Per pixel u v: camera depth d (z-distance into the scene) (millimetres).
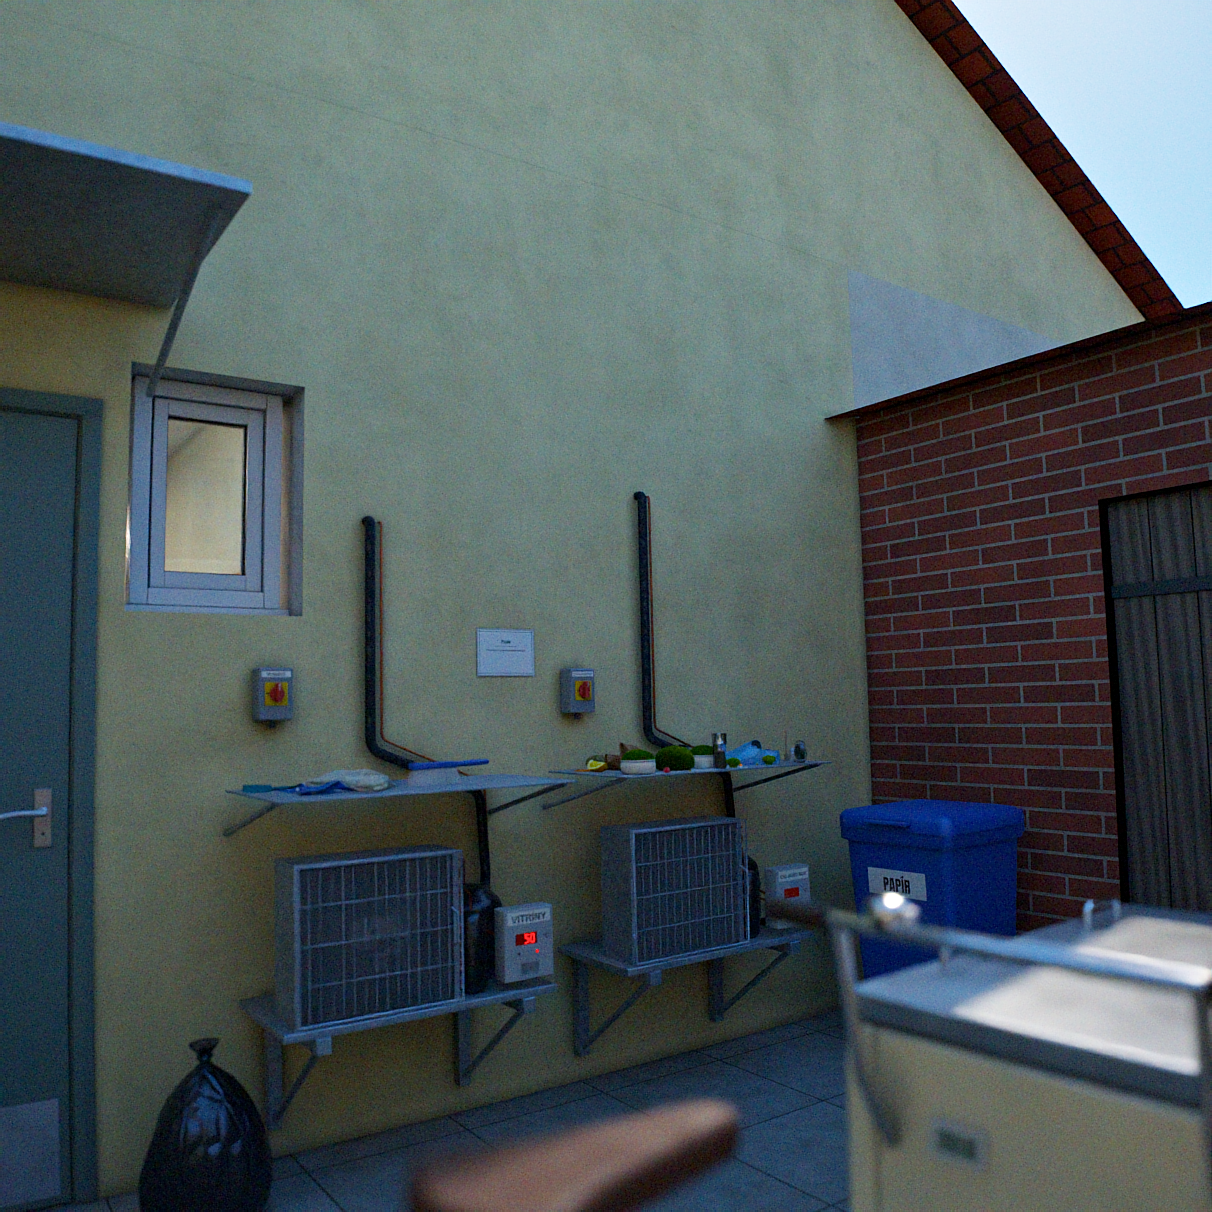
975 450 4050
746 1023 3915
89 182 2185
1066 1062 1140
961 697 4066
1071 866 3652
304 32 3226
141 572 2924
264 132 3120
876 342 4708
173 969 2772
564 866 3514
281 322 3105
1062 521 3733
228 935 2864
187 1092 2472
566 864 3519
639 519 3782
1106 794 3556
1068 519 3713
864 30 4884
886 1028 1347
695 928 3313
